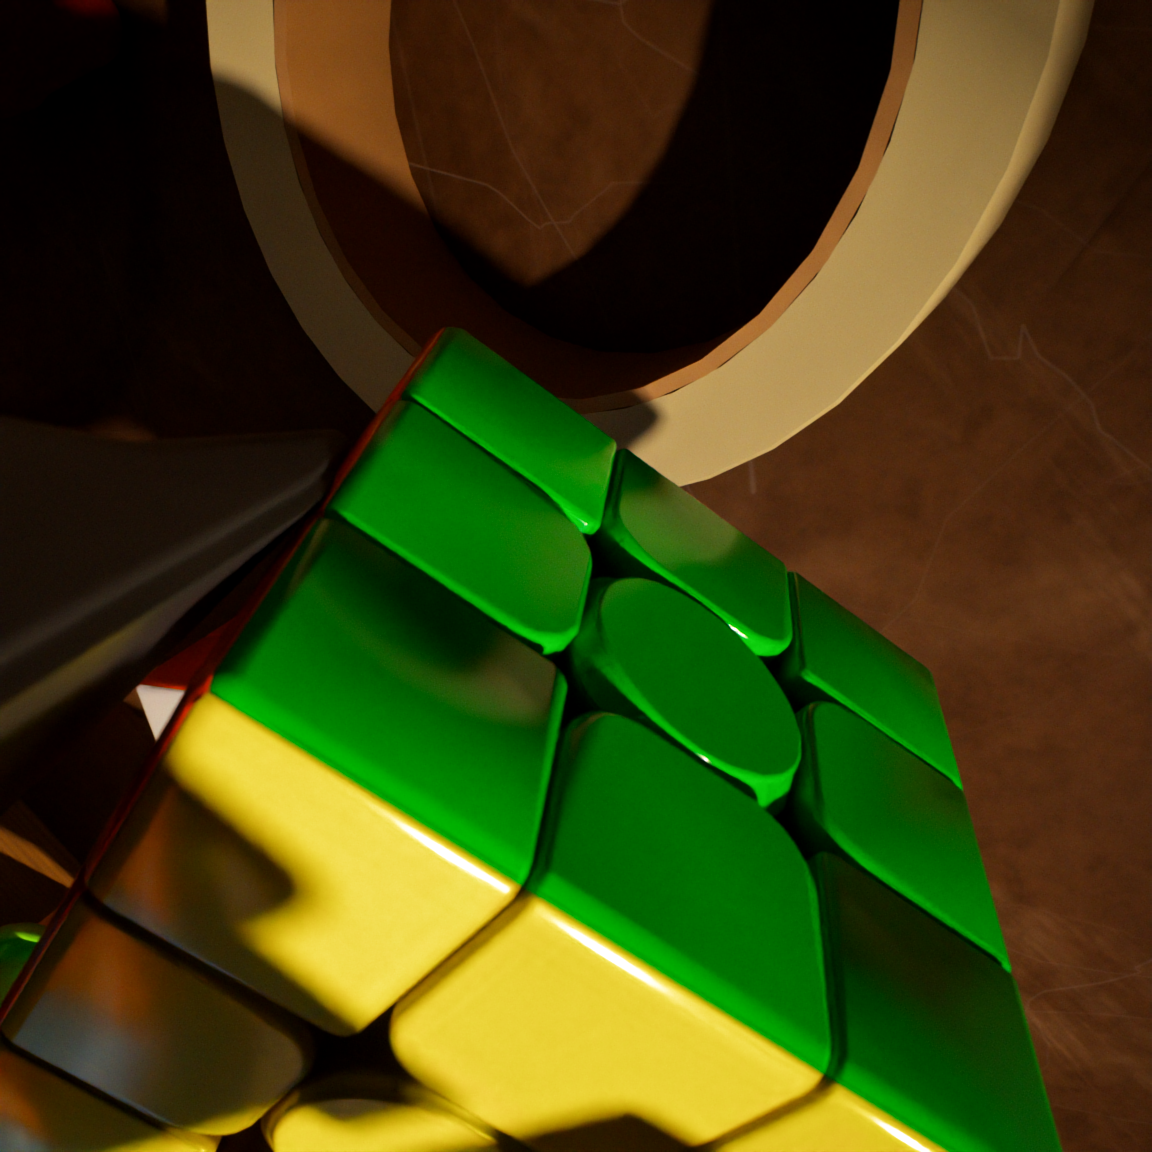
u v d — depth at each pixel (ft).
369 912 0.169
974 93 0.322
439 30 0.477
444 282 0.518
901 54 0.327
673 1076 0.177
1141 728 0.466
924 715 0.284
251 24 0.444
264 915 0.176
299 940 0.178
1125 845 0.498
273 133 0.465
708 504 0.525
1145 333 0.392
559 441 0.267
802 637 0.273
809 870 0.203
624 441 0.449
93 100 0.606
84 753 1.029
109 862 0.178
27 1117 0.246
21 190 0.676
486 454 0.239
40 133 0.642
